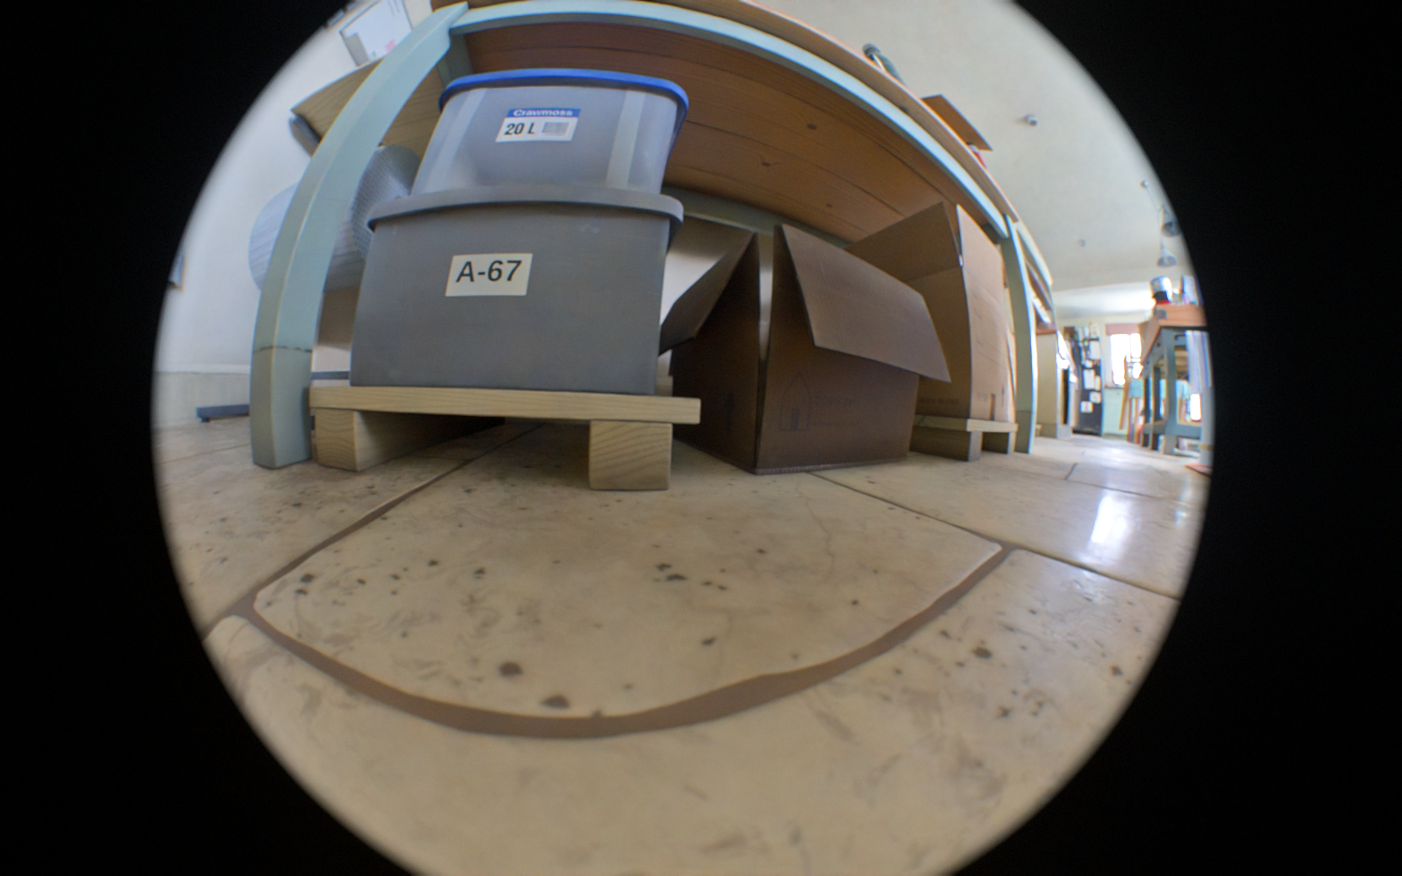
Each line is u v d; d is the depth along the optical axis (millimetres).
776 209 843
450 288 233
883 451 406
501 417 649
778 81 349
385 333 216
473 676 53
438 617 71
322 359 564
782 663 73
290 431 136
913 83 768
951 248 429
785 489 280
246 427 173
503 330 254
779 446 334
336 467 170
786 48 242
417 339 228
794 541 166
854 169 568
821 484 299
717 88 392
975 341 434
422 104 325
